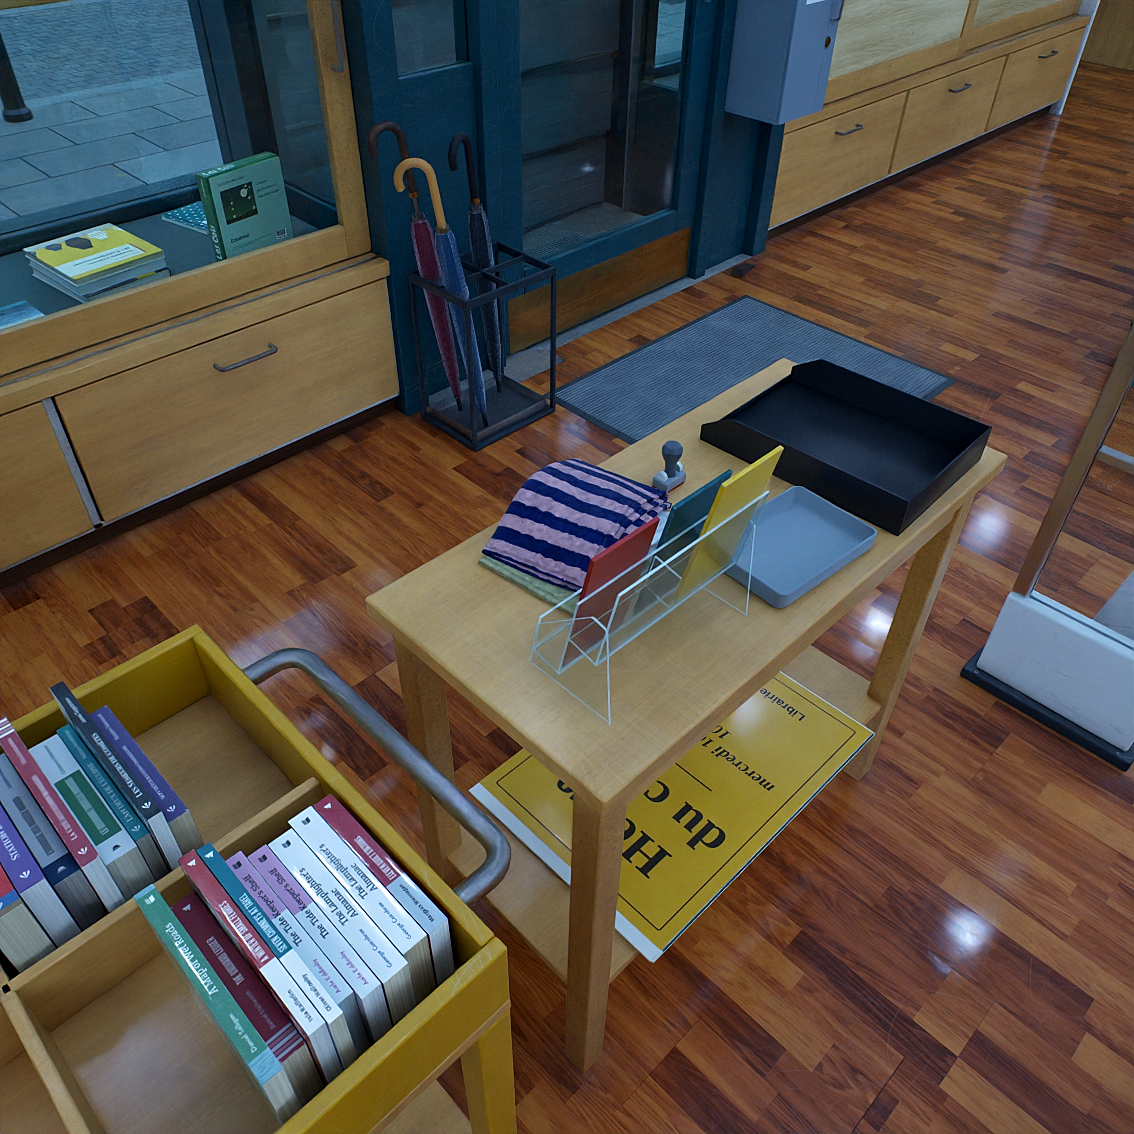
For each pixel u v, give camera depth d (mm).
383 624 1163
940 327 3457
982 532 2552
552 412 2980
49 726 984
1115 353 3323
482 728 2024
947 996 1600
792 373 1573
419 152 2570
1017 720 2058
